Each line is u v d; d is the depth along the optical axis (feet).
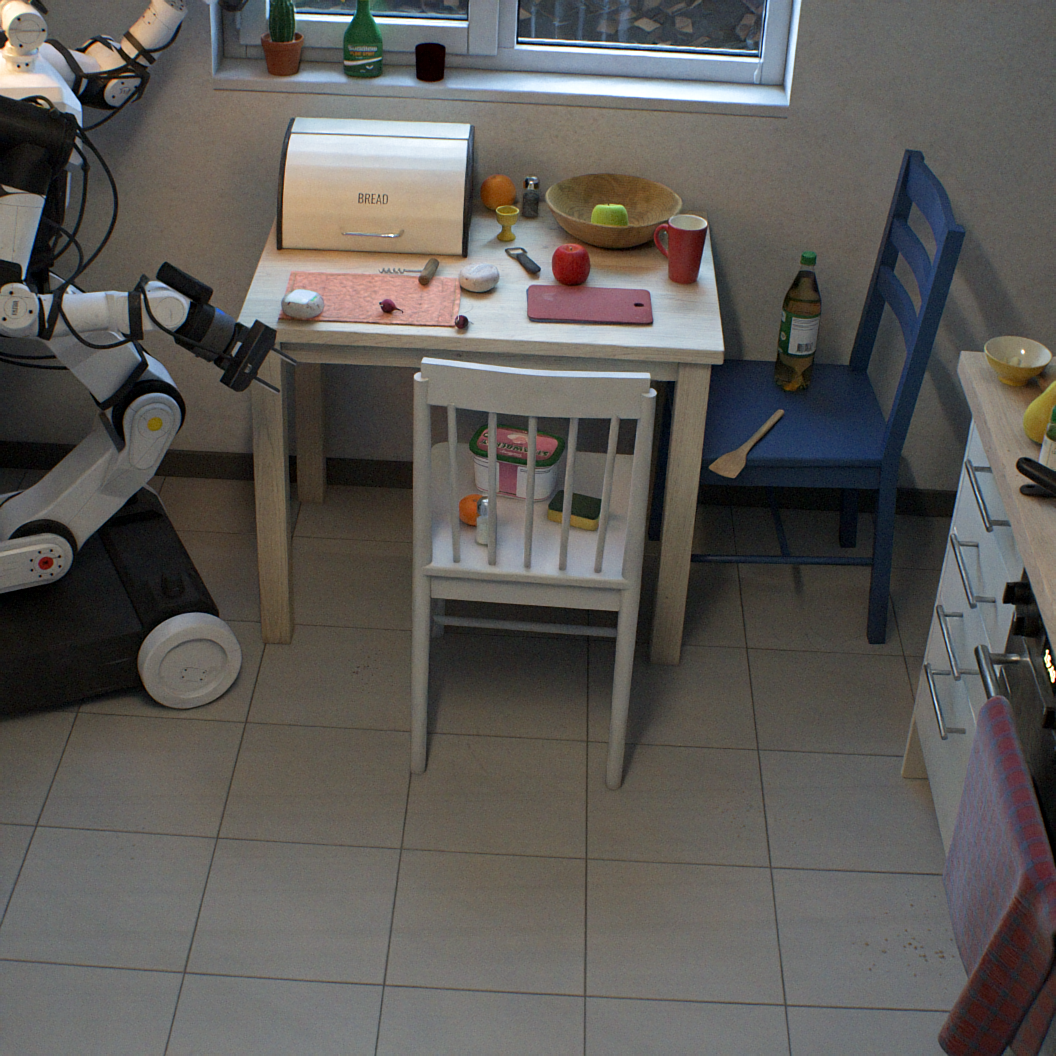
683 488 11.642
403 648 12.449
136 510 12.461
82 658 11.476
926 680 10.973
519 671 12.291
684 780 11.425
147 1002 9.695
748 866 10.801
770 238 12.963
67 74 11.019
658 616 12.193
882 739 11.837
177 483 14.088
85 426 13.986
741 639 12.697
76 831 10.784
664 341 11.095
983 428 9.340
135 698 11.865
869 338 12.759
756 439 11.967
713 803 11.253
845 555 13.638
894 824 11.150
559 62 12.709
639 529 10.357
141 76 11.241
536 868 10.708
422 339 11.048
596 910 10.436
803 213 12.849
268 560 12.046
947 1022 7.946
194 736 11.573
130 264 13.227
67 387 13.803
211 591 12.907
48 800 11.001
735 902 10.534
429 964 10.030
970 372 9.730
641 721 11.898
